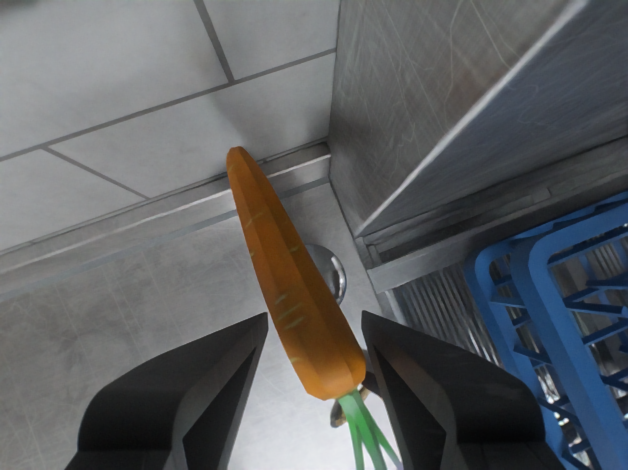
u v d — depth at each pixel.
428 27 0.086
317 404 0.299
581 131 0.193
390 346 0.101
